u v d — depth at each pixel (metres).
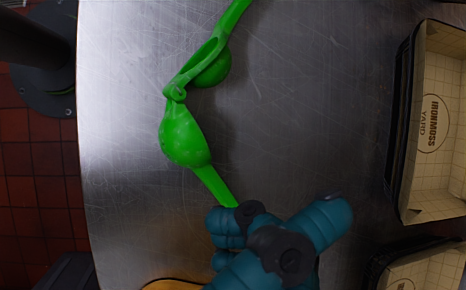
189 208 0.296
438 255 0.371
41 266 1.153
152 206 0.288
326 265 0.345
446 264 0.358
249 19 0.281
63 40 0.888
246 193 0.307
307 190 0.322
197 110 0.284
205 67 0.222
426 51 0.328
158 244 0.295
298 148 0.312
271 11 0.285
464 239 0.406
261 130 0.301
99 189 0.274
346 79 0.313
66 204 1.147
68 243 1.170
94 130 0.265
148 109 0.274
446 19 0.334
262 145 0.303
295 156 0.313
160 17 0.263
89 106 0.261
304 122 0.309
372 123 0.328
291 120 0.306
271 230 0.082
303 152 0.314
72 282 0.930
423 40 0.266
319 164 0.320
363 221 0.347
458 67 0.343
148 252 0.294
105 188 0.275
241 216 0.118
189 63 0.265
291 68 0.298
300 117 0.308
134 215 0.285
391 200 0.312
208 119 0.288
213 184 0.264
